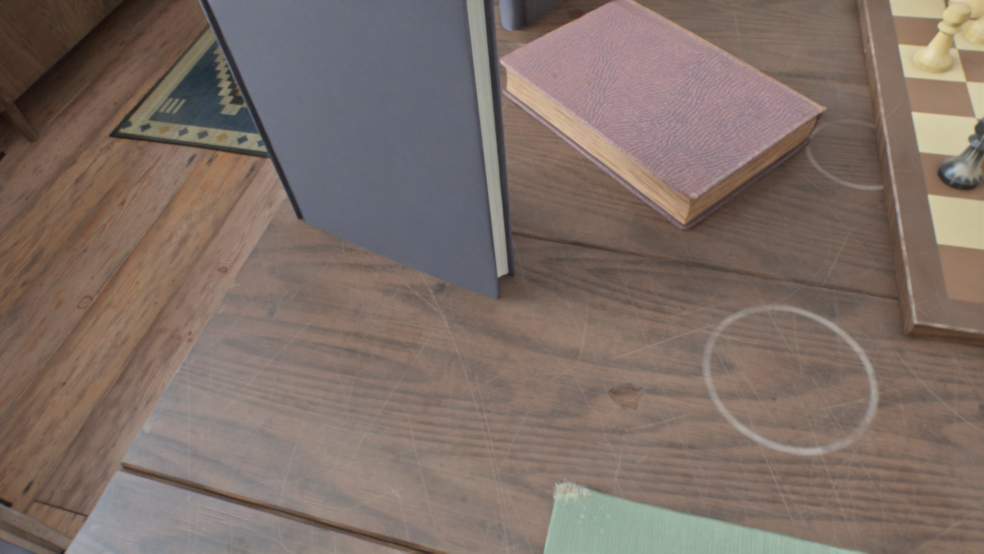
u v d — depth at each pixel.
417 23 0.263
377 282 0.413
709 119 0.438
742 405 0.348
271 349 0.389
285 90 0.342
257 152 1.607
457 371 0.372
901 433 0.333
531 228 0.431
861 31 0.531
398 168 0.344
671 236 0.419
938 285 0.368
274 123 0.372
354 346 0.386
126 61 1.891
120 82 1.831
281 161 0.401
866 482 0.320
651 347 0.373
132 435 1.183
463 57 0.266
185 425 0.363
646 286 0.398
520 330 0.385
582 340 0.378
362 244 0.427
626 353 0.372
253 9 0.306
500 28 0.569
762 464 0.329
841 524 0.309
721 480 0.325
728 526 0.291
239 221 1.482
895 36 0.505
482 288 0.396
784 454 0.331
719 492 0.322
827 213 0.422
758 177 0.441
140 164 1.620
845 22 0.543
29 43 1.599
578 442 0.342
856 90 0.492
